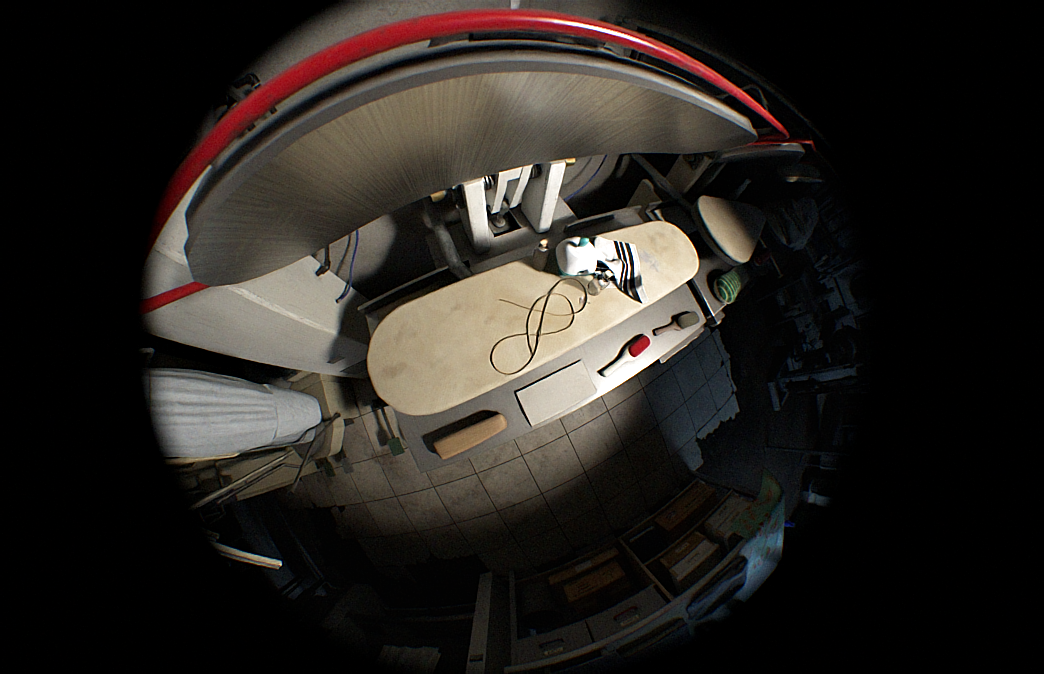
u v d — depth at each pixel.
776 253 0.988
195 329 0.235
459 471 1.300
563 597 0.780
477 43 0.084
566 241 0.516
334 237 0.311
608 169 1.228
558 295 0.566
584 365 0.709
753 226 0.717
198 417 0.134
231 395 0.228
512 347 0.530
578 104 0.159
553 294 0.564
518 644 0.365
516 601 0.724
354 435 1.335
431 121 0.135
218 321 0.289
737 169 1.557
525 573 1.041
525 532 1.165
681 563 0.535
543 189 0.651
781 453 1.154
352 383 1.445
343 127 0.090
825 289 0.850
